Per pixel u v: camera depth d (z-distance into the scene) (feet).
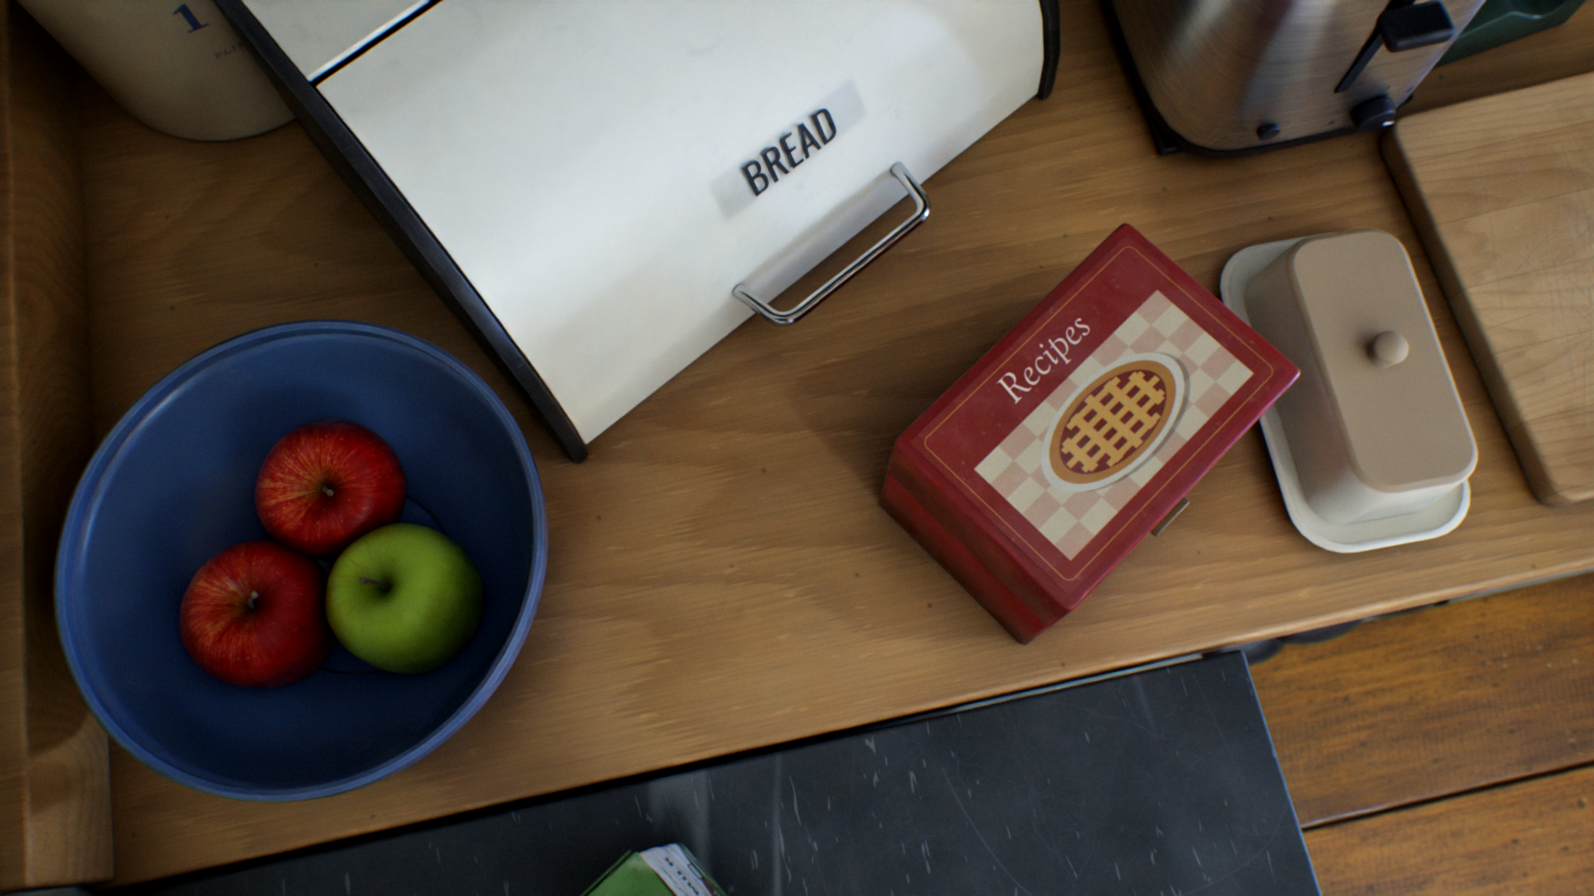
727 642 2.325
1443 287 2.508
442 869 2.210
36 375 2.288
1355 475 2.198
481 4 2.064
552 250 2.098
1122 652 2.310
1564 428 2.356
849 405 2.463
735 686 2.300
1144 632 2.321
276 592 2.095
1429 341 2.262
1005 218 2.582
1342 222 2.570
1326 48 2.223
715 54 2.135
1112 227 2.573
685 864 1.948
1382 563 2.355
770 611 2.341
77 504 2.081
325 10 2.047
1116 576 2.353
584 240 2.119
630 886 1.576
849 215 2.454
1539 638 5.248
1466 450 2.200
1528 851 4.994
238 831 2.233
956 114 2.461
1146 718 2.274
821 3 2.189
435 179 2.017
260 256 2.576
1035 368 2.047
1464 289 2.448
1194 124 2.484
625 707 2.291
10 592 2.105
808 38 2.194
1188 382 2.036
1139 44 2.552
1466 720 5.151
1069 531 1.963
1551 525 2.373
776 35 2.170
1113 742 2.261
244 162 2.643
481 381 2.137
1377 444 2.205
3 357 2.234
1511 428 2.402
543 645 2.327
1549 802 5.050
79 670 1.997
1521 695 5.179
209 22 2.309
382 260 2.570
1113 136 2.637
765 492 2.411
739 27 2.143
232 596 2.103
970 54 2.381
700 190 2.191
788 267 2.440
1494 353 2.405
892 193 2.513
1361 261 2.312
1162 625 2.324
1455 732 5.137
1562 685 5.189
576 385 2.248
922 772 2.250
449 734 1.976
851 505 2.401
